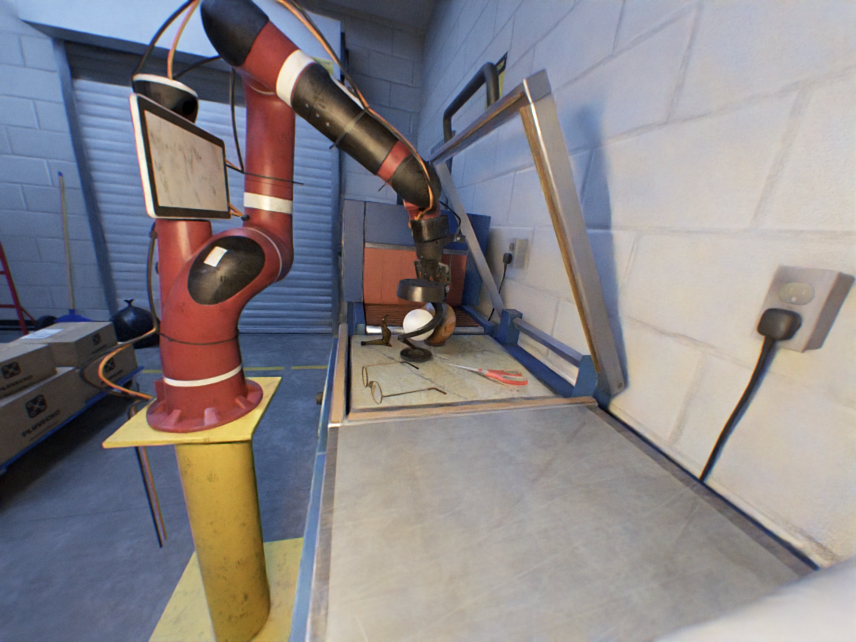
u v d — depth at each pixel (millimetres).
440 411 528
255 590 805
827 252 387
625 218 683
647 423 626
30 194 2299
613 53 716
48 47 2089
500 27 1278
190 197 521
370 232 1134
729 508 380
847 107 370
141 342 2420
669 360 584
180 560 1013
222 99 2421
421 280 792
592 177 779
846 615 140
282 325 3042
